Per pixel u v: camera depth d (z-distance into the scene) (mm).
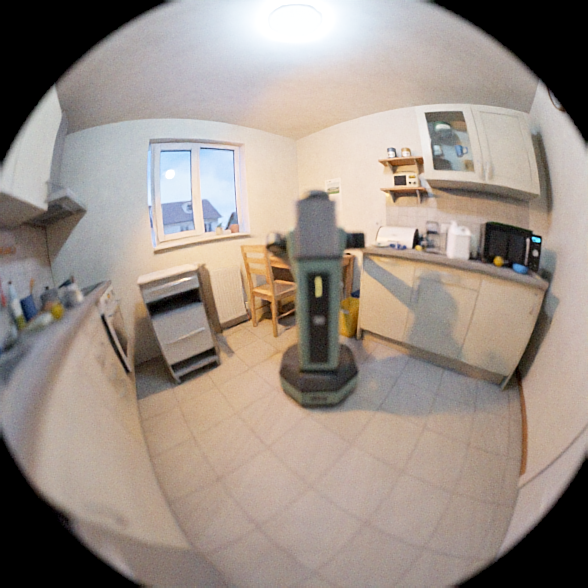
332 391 1040
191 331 1291
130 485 268
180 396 1174
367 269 1534
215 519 427
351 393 1211
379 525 387
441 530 240
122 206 1091
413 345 1400
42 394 123
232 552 276
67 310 467
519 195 673
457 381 1101
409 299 1336
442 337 1198
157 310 1226
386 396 1139
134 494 247
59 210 504
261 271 1803
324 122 1655
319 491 608
